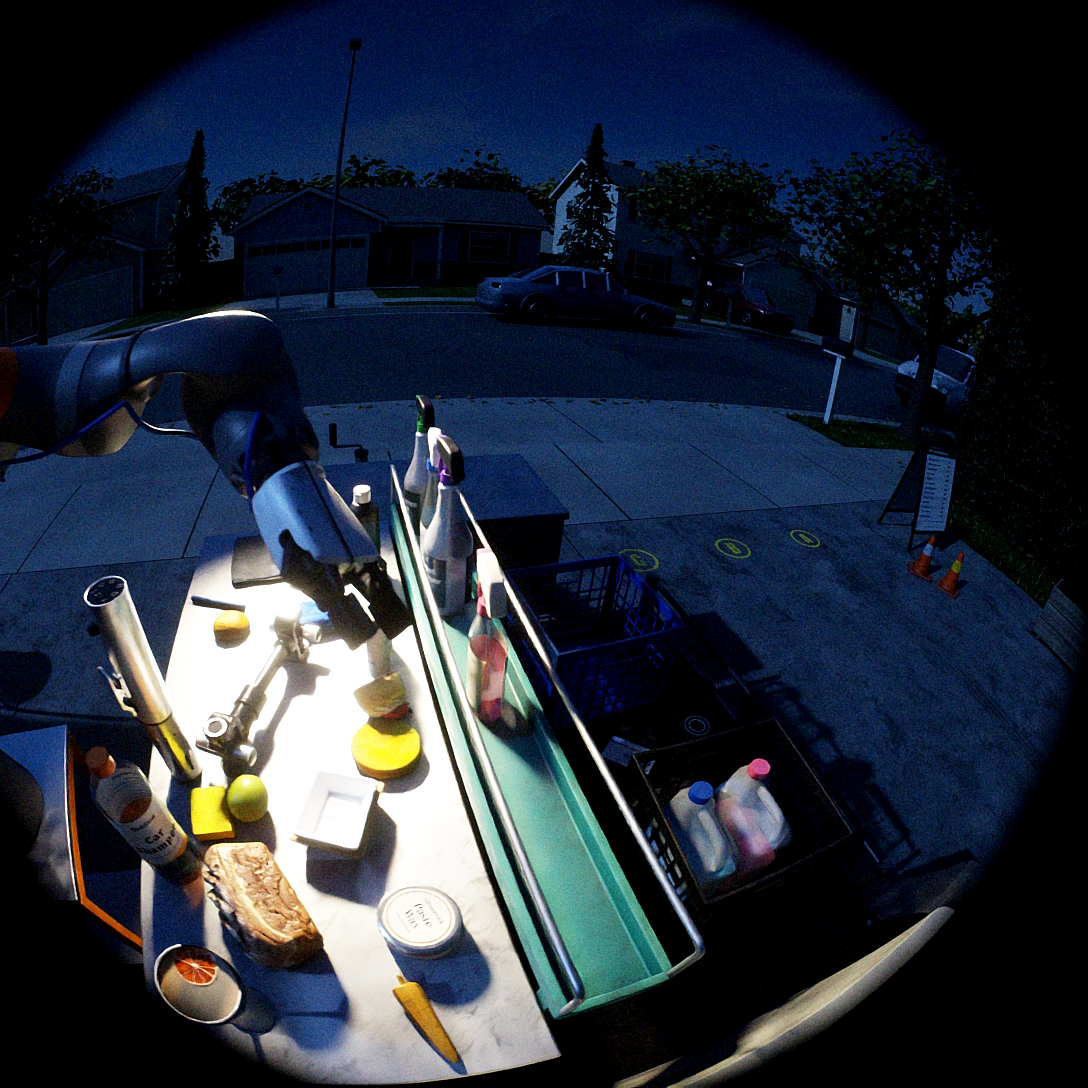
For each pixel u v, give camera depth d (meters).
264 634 0.931
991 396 3.817
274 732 0.738
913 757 1.698
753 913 0.801
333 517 0.476
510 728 0.760
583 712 1.324
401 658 0.921
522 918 0.462
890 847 1.326
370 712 0.763
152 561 2.588
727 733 0.929
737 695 2.103
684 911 0.384
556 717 1.219
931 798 1.480
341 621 0.427
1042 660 2.160
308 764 0.698
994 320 3.591
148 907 0.420
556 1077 0.505
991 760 1.568
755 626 2.531
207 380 0.433
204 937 0.413
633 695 1.384
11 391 0.352
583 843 0.591
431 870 0.575
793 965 0.667
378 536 1.089
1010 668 2.138
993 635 2.445
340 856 0.573
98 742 1.493
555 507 1.570
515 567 1.600
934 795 1.490
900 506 3.679
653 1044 0.558
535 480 1.725
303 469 0.481
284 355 0.491
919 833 1.344
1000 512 3.990
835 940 0.695
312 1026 0.346
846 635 2.477
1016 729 1.697
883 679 2.161
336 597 0.428
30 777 0.559
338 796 0.634
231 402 0.456
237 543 1.168
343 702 0.815
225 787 0.630
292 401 0.494
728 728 1.289
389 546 1.238
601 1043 0.572
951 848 1.228
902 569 3.144
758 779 0.840
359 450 2.006
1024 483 3.559
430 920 0.474
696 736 1.250
